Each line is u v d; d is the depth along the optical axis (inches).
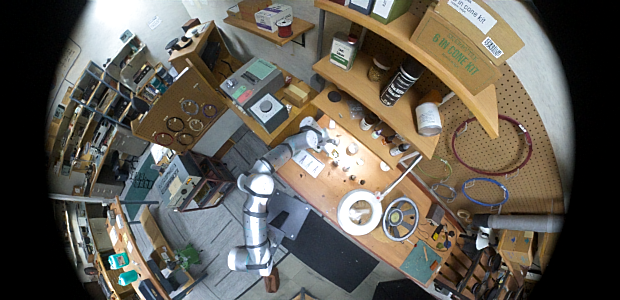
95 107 33.76
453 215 35.51
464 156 19.84
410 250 34.38
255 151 79.60
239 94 34.23
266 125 32.78
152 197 68.40
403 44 9.12
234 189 73.36
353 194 25.22
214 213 68.96
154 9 38.06
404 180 41.07
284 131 41.20
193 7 48.10
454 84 8.02
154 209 66.07
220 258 61.33
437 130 15.10
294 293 57.05
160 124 32.24
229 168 76.57
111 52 30.22
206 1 37.06
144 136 28.62
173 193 35.34
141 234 58.77
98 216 44.10
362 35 19.15
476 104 7.45
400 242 35.42
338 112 29.65
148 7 33.81
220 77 58.41
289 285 58.62
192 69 31.57
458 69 7.35
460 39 5.61
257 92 34.62
